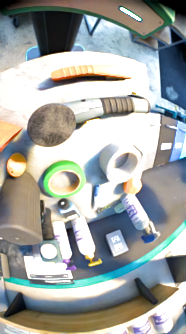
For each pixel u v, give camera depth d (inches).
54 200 13.08
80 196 13.91
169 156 24.80
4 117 4.53
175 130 17.33
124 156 11.16
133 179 12.80
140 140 9.97
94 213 18.24
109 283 11.19
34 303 7.13
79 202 14.77
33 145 7.56
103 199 15.91
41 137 4.14
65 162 9.33
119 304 7.02
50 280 12.14
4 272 10.28
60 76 3.19
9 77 2.04
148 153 21.67
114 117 7.56
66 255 12.87
